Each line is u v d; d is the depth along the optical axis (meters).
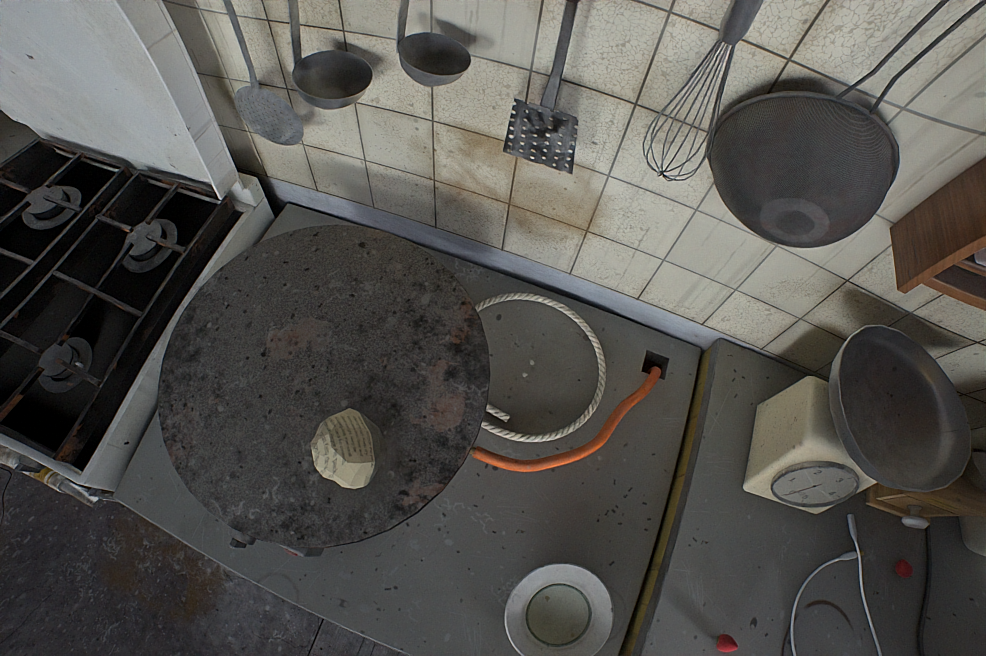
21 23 0.518
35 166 0.769
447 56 0.417
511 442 0.684
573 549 0.629
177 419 0.489
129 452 0.626
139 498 0.595
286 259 0.583
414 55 0.408
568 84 0.441
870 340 0.503
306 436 0.498
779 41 0.318
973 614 0.571
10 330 0.610
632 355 0.754
